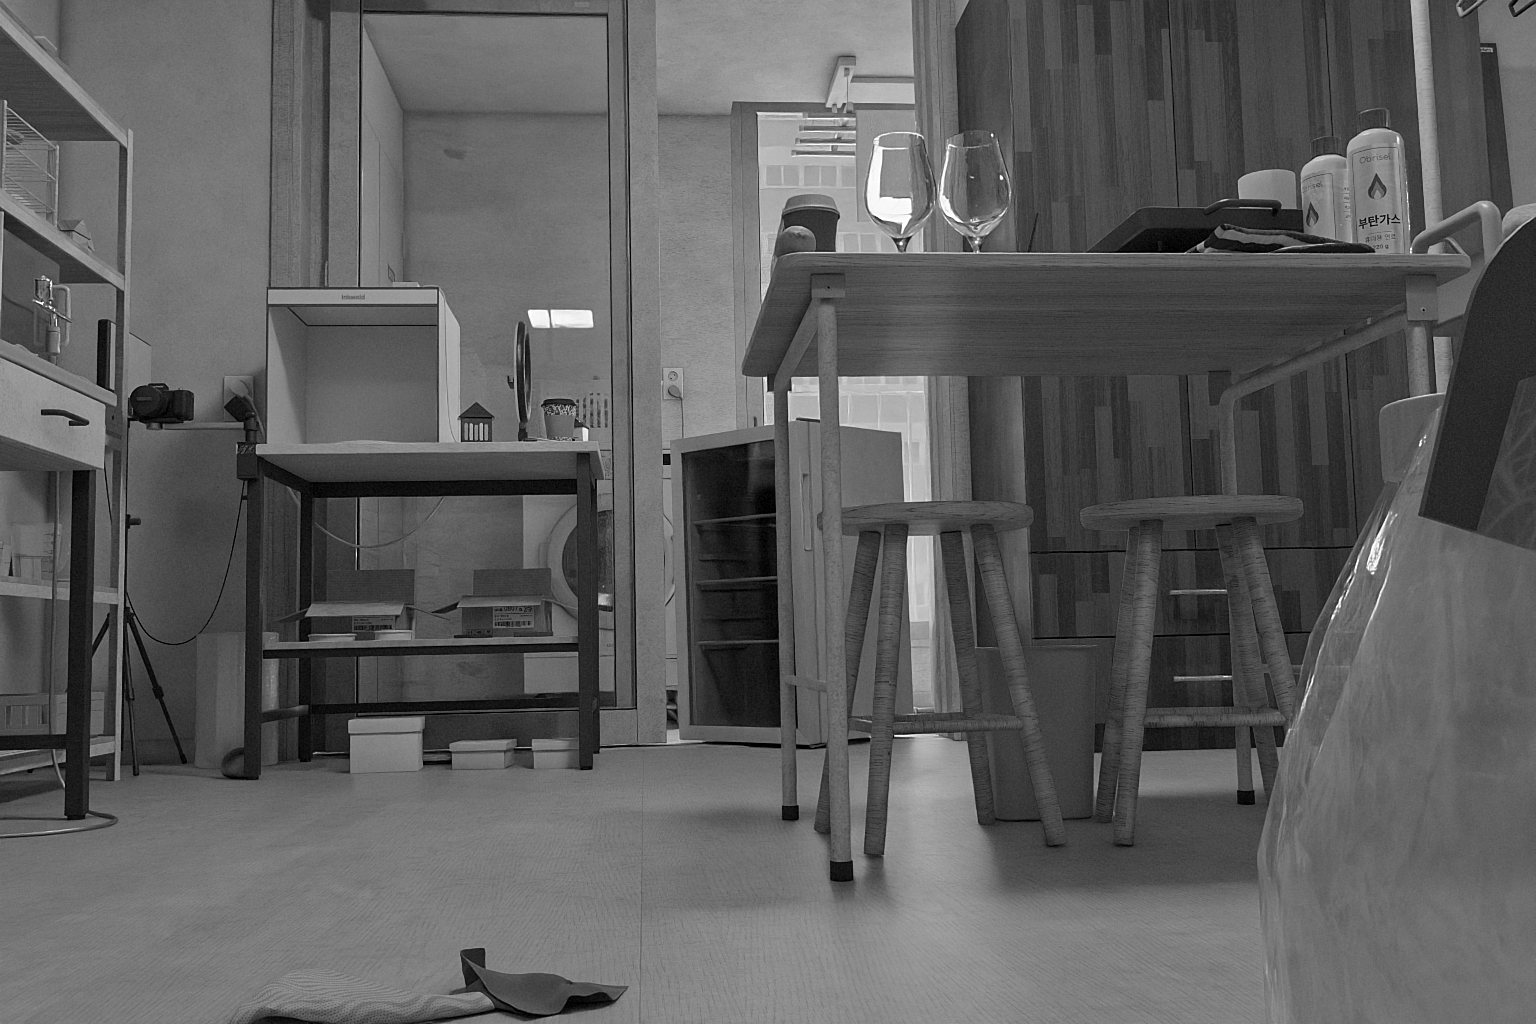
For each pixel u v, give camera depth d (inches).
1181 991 43.32
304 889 65.94
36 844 84.40
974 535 77.30
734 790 106.68
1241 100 139.66
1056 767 85.01
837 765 65.24
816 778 114.73
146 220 152.02
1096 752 134.19
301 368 147.94
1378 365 138.30
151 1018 42.89
